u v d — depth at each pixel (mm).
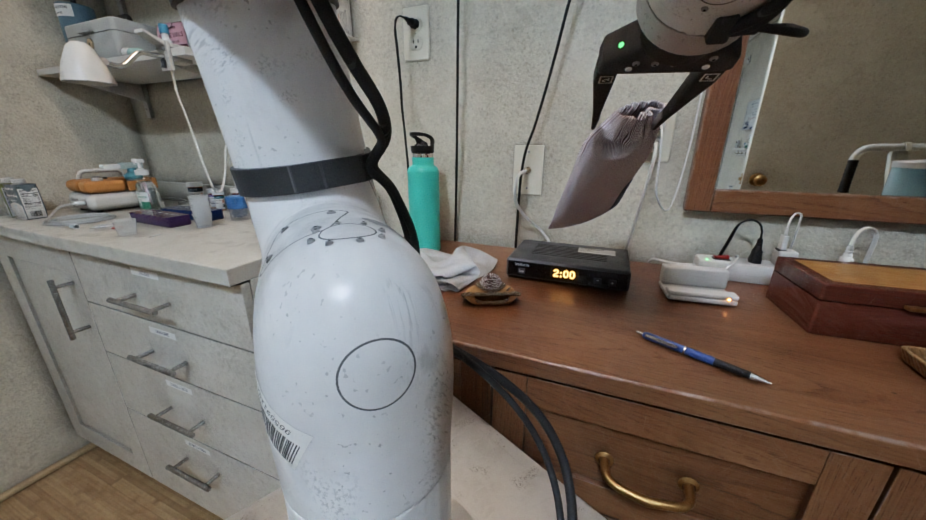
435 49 826
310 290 111
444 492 163
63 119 1157
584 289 621
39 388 1180
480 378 466
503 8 746
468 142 860
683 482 394
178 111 1228
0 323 1085
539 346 446
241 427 784
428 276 138
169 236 816
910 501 318
